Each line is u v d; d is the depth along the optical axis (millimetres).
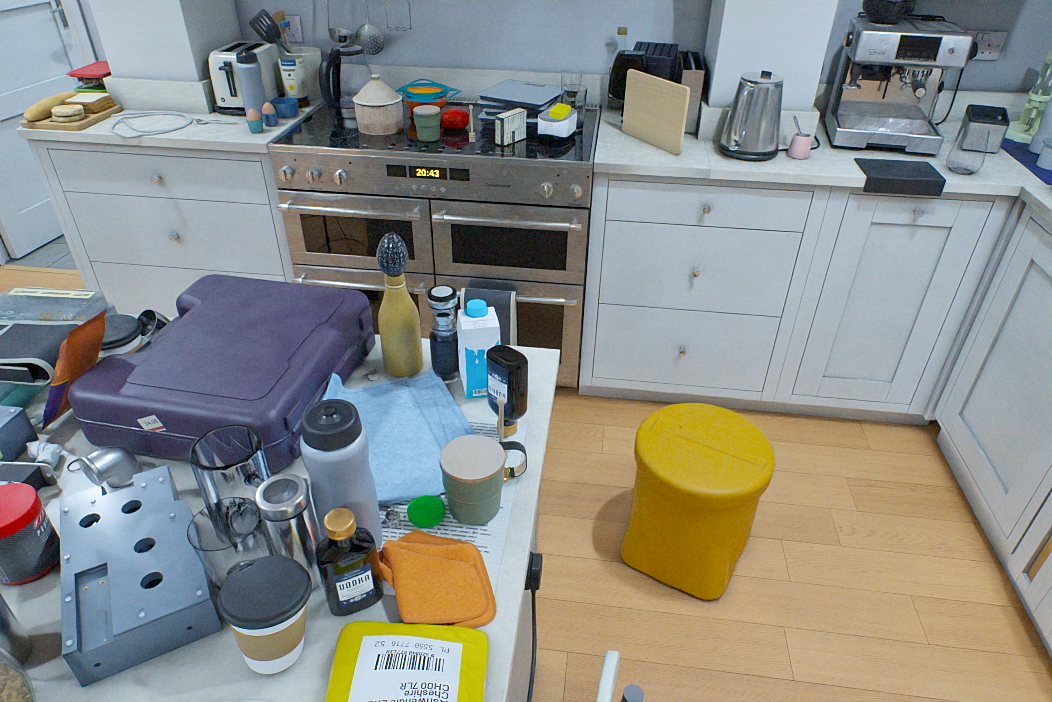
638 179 2087
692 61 2236
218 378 988
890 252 2122
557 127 2133
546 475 2280
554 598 1898
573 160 2074
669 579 1909
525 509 939
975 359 2143
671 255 2211
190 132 2223
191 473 987
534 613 1131
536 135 2260
